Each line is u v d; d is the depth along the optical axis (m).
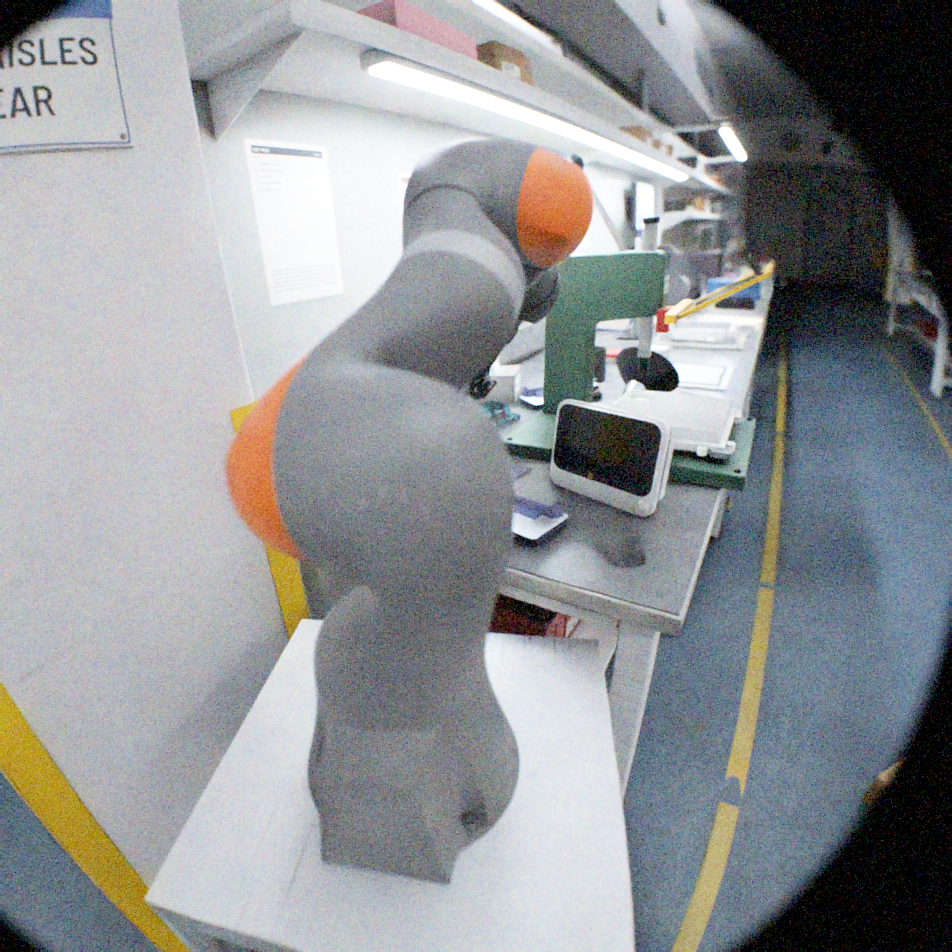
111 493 0.611
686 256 3.660
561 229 0.554
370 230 1.137
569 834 0.463
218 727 0.813
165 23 0.530
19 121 0.440
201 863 0.473
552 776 0.523
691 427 0.906
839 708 1.283
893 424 2.990
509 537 0.377
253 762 0.582
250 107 0.835
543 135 1.537
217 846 0.489
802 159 7.206
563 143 1.699
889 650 1.417
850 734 1.198
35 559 0.550
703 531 0.744
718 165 6.313
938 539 1.850
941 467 2.390
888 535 1.956
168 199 0.594
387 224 1.178
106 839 0.665
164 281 0.614
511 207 0.545
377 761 0.404
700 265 3.625
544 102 1.138
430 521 0.328
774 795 1.109
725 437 0.898
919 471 2.394
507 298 0.460
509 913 0.405
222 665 0.799
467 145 0.555
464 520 0.333
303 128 0.934
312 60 0.741
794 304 7.638
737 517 2.267
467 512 0.332
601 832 0.459
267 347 0.973
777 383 3.987
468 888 0.430
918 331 4.700
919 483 2.286
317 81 0.845
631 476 0.798
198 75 0.725
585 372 1.121
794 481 2.494
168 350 0.637
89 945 0.956
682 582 0.646
